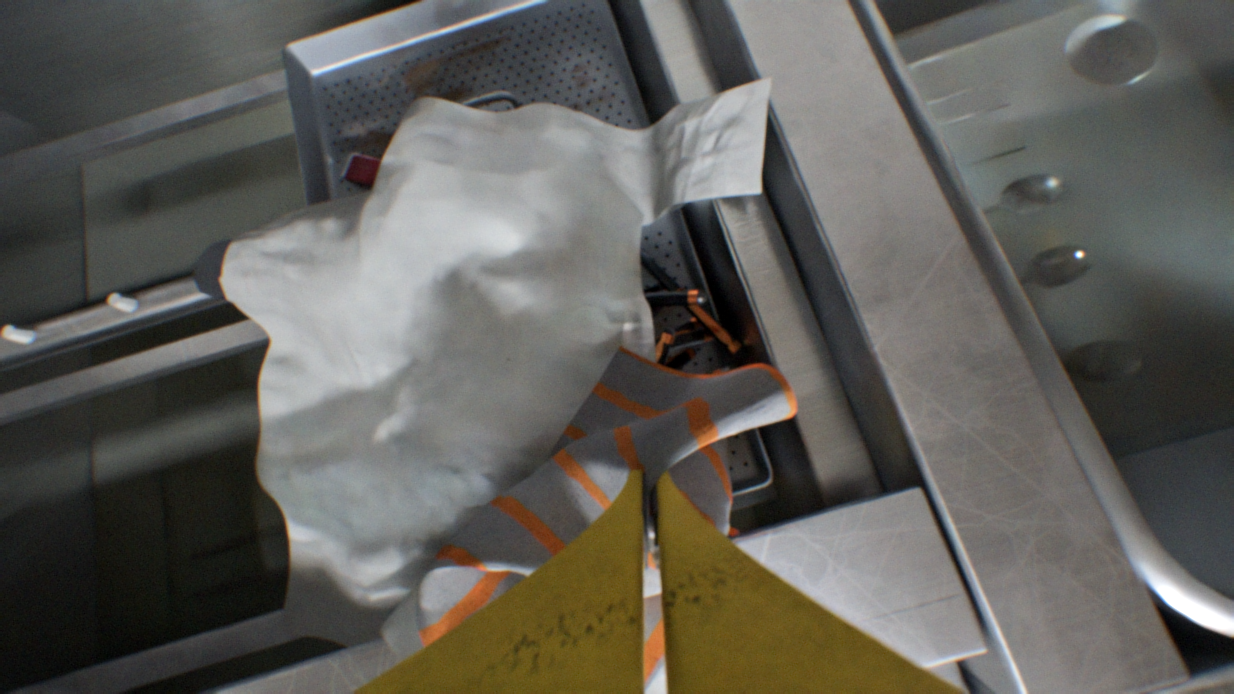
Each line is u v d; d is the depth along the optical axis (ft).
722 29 0.748
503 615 0.210
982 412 0.559
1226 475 0.855
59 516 1.228
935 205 0.616
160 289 0.889
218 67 1.422
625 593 0.225
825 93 0.663
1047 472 0.540
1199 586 0.505
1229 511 0.729
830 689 0.164
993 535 0.531
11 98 1.350
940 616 0.520
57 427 1.278
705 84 0.796
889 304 0.595
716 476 0.591
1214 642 0.535
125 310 0.880
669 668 0.187
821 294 0.677
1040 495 0.535
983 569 0.526
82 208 1.507
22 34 1.212
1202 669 0.504
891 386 0.575
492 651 0.188
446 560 0.458
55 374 1.308
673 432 0.389
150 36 1.293
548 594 0.225
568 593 0.225
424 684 0.173
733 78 0.763
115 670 0.971
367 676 0.562
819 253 0.645
